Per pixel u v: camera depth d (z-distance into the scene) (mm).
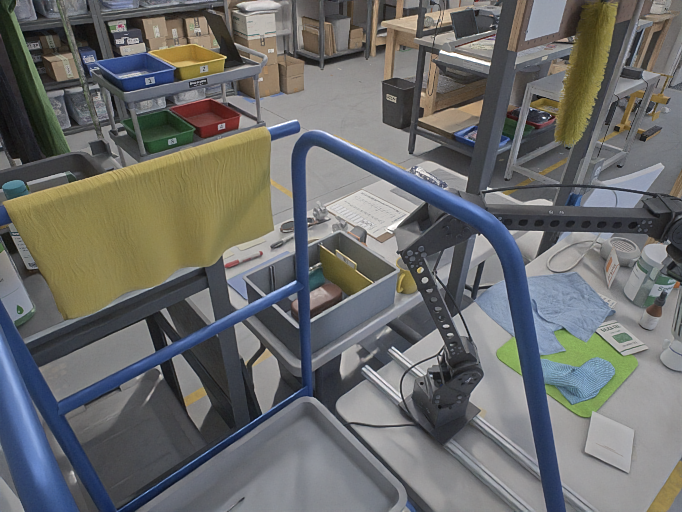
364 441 1102
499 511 971
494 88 1098
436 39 3457
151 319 1627
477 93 4743
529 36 1016
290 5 5871
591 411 1158
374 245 1702
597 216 802
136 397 1579
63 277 614
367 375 1224
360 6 6559
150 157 2643
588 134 1565
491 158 1209
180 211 688
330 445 1069
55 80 4007
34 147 2261
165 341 1669
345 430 1048
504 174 3733
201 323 1233
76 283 627
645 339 1352
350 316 1333
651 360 1291
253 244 1696
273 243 1678
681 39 5087
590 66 1125
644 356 1302
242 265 1604
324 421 1084
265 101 4991
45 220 568
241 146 701
